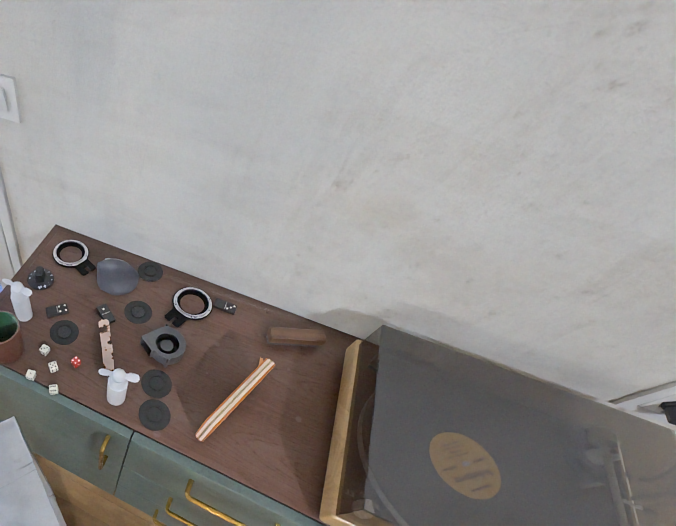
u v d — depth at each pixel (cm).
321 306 79.8
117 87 64.5
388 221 60.6
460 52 43.1
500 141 47.3
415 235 60.4
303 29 47.9
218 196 71.3
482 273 60.0
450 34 42.4
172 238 84.6
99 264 82.4
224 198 71.1
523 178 48.9
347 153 56.1
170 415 71.3
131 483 97.1
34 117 77.0
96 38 60.1
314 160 58.9
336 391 74.5
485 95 44.8
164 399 73.3
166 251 88.5
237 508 70.9
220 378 75.8
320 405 72.9
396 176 55.4
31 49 66.4
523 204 51.0
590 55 39.0
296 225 68.5
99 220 91.0
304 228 68.2
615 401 65.5
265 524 70.4
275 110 56.1
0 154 89.5
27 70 69.8
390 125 51.2
